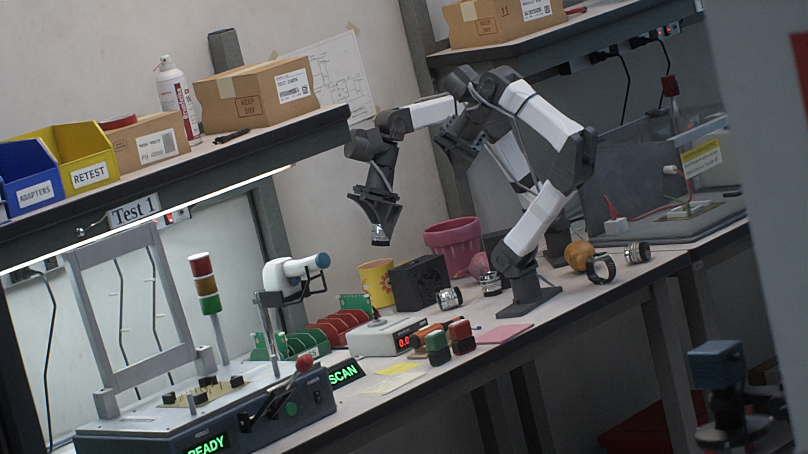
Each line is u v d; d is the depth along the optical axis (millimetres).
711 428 2892
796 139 2020
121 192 4398
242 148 4627
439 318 4961
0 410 3731
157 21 4951
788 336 2089
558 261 5215
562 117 4706
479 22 5363
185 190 4529
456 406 5569
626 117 6099
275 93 4776
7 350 3660
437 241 5309
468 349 4573
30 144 4377
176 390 4375
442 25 5601
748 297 6454
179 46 4993
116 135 4518
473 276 5216
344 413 4323
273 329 5150
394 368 4592
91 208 4345
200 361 4449
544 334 4677
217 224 5046
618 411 6014
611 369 6002
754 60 2027
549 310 4781
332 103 5317
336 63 5333
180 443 4067
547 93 5872
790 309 2078
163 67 4724
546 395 5811
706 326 5156
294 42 5241
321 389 4321
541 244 5520
